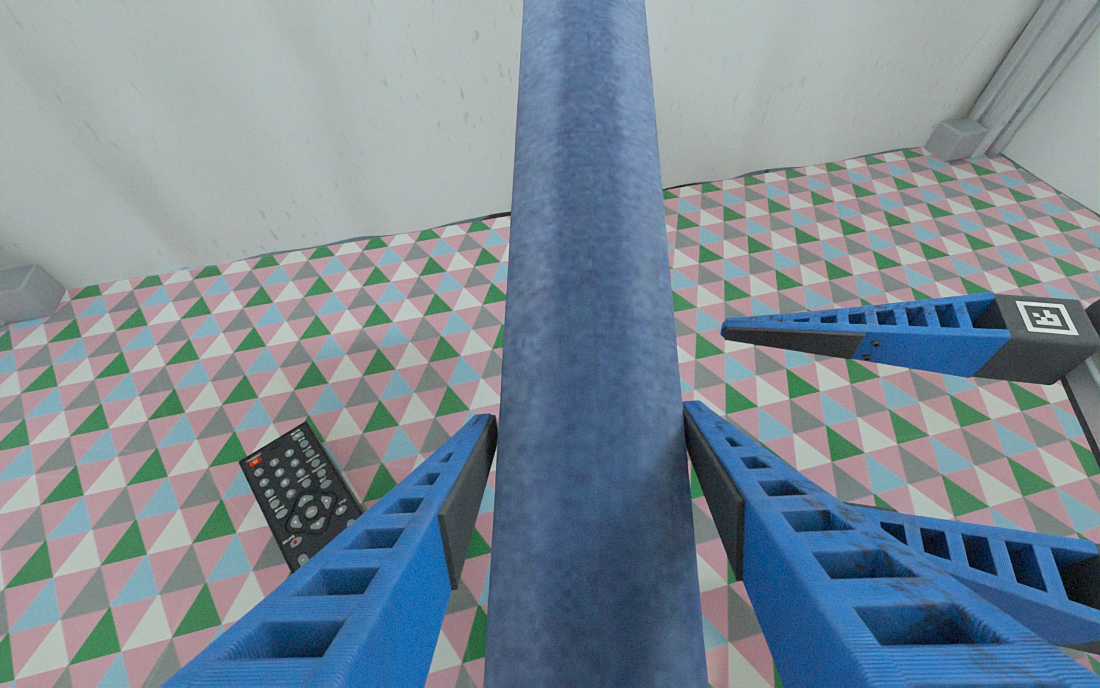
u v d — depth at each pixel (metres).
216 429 0.372
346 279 0.476
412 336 0.428
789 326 0.161
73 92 0.358
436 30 0.389
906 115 0.574
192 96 0.381
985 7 0.492
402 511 0.075
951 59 0.530
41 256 0.443
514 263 0.111
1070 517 0.319
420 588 0.061
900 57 0.509
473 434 0.098
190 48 0.356
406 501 0.074
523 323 0.104
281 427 0.372
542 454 0.091
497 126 0.464
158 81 0.368
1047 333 0.140
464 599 0.294
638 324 0.102
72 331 0.438
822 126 0.552
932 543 0.119
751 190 0.560
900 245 0.495
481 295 0.459
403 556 0.059
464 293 0.461
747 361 0.404
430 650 0.063
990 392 0.381
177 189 0.428
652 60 0.450
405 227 0.516
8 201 0.402
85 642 0.283
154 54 0.355
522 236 0.113
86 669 0.274
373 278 0.476
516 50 0.415
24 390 0.398
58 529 0.325
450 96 0.431
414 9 0.374
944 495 0.329
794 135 0.558
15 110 0.360
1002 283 0.457
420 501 0.074
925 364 0.158
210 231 0.465
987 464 0.343
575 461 0.089
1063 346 0.139
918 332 0.149
